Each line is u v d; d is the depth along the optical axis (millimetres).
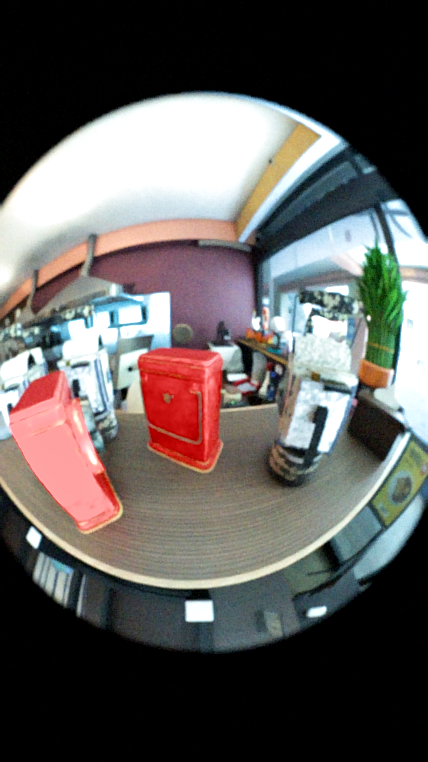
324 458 226
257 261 1716
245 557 100
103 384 277
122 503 166
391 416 131
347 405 132
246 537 128
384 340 261
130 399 492
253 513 163
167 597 67
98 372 256
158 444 289
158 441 286
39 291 1461
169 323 2034
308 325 844
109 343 2018
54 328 1637
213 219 1467
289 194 675
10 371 114
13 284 838
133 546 106
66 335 1863
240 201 1042
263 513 159
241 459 270
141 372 247
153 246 1652
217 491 207
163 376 229
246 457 274
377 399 200
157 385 240
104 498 135
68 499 91
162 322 2018
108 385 305
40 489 109
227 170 593
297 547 91
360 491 115
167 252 1717
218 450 288
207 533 139
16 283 907
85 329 1896
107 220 1070
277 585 131
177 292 1914
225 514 167
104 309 1854
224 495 199
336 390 126
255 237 1578
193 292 1934
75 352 243
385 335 252
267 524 141
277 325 1240
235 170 580
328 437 141
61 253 1223
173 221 1436
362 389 378
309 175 320
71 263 1373
